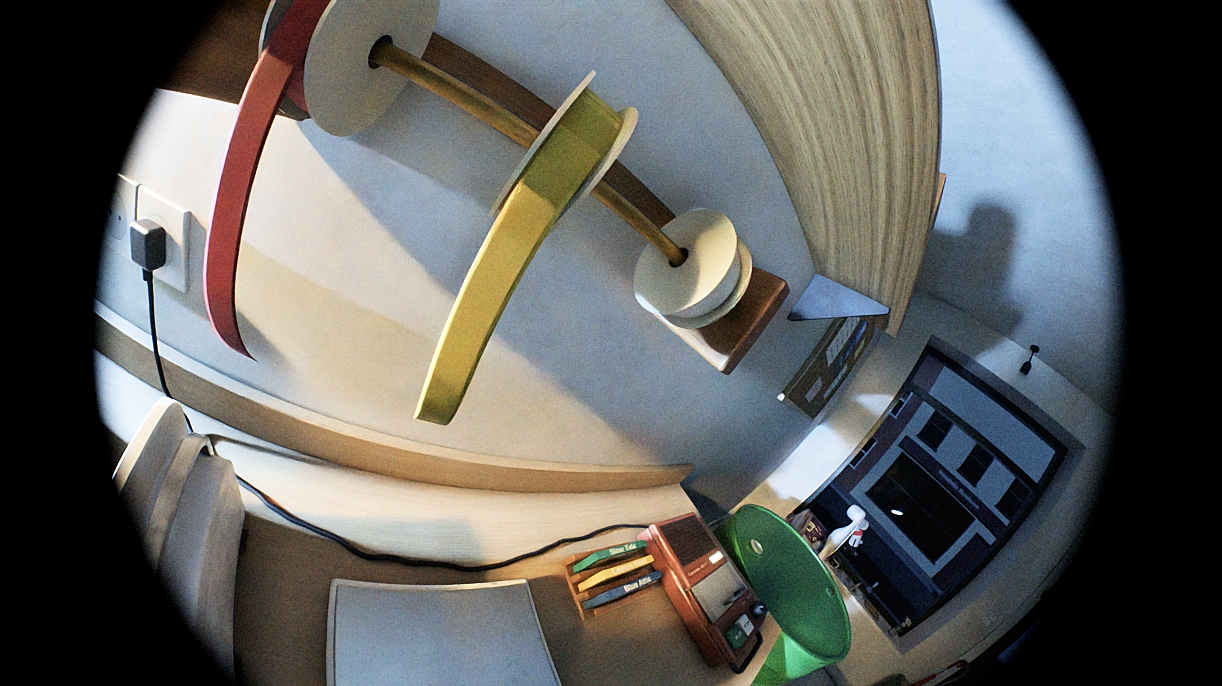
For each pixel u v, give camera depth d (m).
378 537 0.172
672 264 0.170
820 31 0.081
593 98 0.077
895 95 0.082
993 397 0.701
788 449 1.446
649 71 0.165
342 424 0.194
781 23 0.094
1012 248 0.376
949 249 0.777
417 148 0.135
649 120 0.192
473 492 0.308
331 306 0.154
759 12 0.095
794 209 0.324
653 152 0.210
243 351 0.050
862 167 0.165
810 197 0.271
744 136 0.232
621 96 0.172
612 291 0.272
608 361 0.320
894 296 0.278
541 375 0.289
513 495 0.346
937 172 0.100
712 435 0.600
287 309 0.131
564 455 0.387
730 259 0.130
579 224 0.221
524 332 0.253
